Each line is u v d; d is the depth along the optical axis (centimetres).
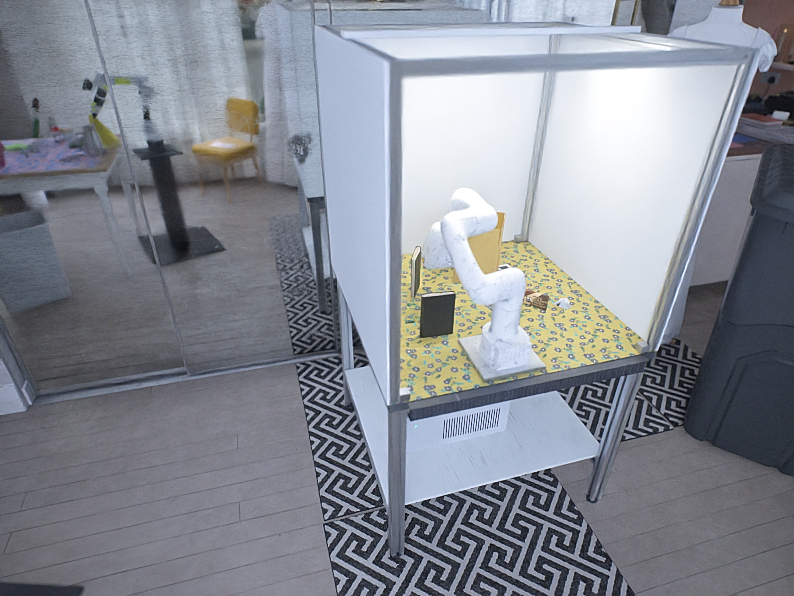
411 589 170.5
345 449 220.7
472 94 187.1
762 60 200.2
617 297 173.9
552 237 206.8
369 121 110.9
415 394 142.2
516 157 205.5
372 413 207.1
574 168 186.2
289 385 255.7
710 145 127.1
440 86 182.3
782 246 162.7
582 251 188.9
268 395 249.5
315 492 202.8
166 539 185.5
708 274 326.6
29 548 182.3
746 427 208.8
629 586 172.0
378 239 119.2
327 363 269.6
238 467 212.9
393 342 128.6
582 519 193.0
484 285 135.1
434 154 194.9
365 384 221.8
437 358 155.7
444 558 179.6
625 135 159.0
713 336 206.8
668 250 149.1
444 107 186.6
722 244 316.0
